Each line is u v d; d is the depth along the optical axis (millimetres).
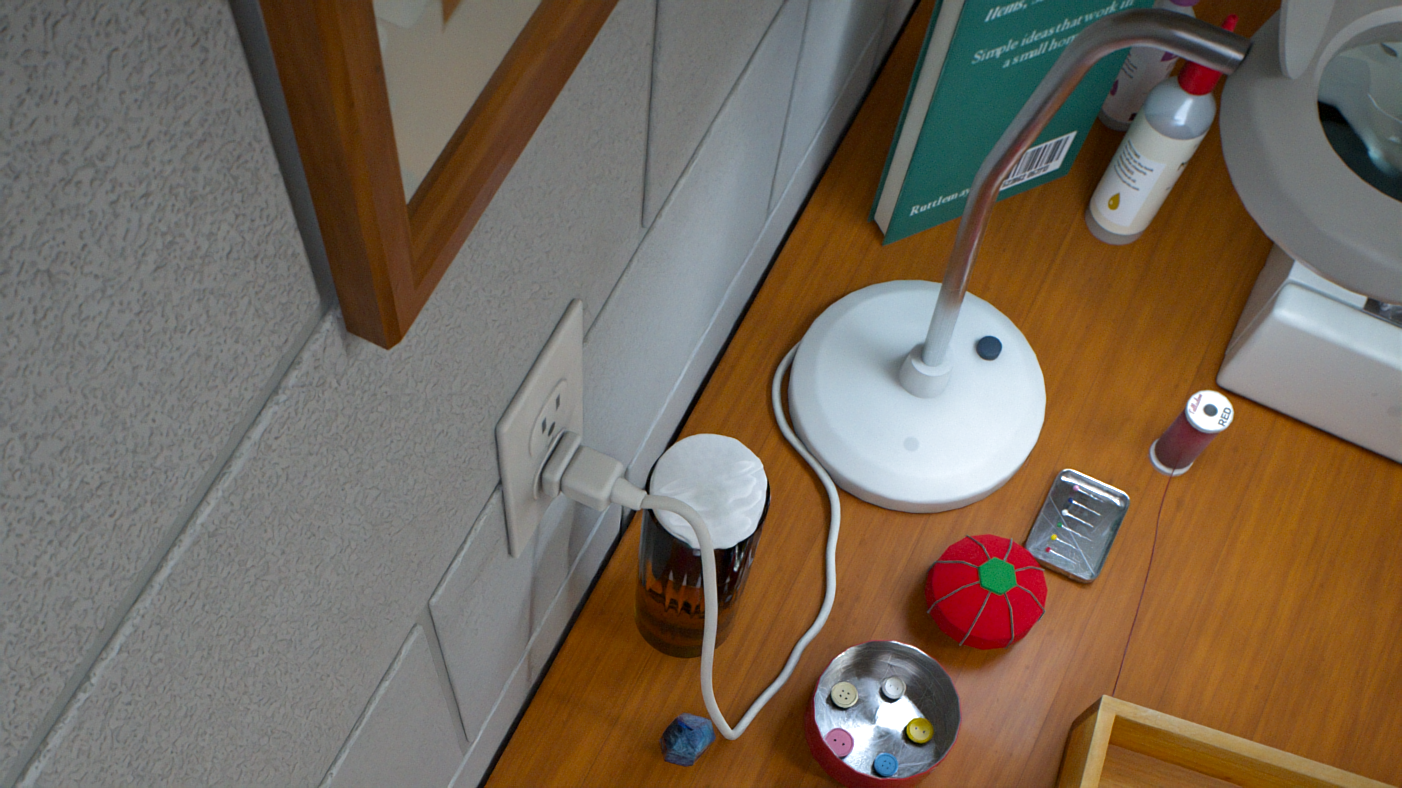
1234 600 817
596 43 415
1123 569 822
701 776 780
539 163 417
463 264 397
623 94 461
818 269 880
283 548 370
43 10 199
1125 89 882
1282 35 474
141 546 297
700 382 860
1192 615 813
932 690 792
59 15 202
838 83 827
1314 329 776
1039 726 792
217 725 384
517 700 780
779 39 633
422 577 501
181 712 357
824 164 918
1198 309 875
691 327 753
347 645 457
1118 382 859
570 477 564
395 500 436
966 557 775
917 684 796
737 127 636
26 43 199
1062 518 829
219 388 298
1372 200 512
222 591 346
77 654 293
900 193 836
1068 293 878
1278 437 849
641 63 463
